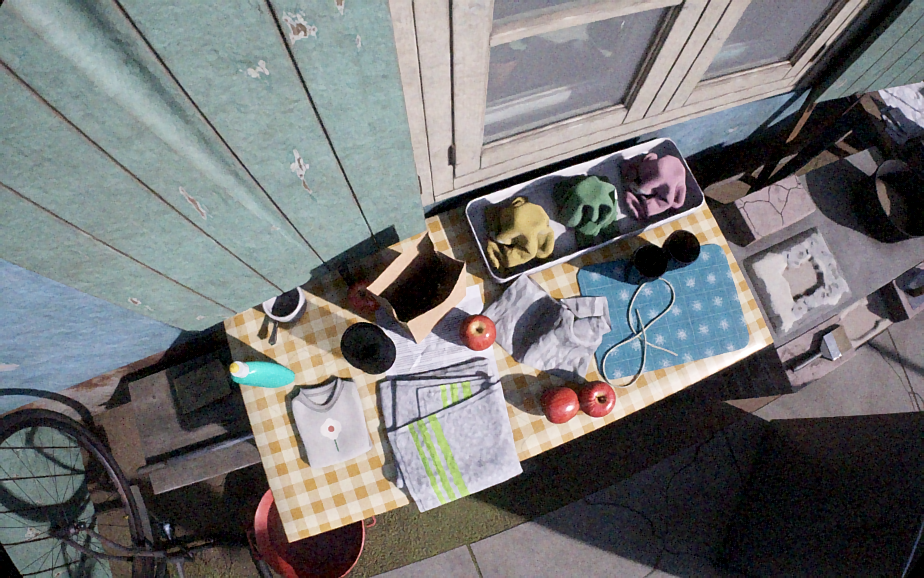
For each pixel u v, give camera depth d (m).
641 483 1.673
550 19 0.649
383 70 0.533
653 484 1.671
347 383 1.023
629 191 1.145
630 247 1.128
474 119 0.814
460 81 0.702
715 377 1.444
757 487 1.560
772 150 1.779
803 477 1.341
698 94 1.018
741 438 1.713
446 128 0.809
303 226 0.782
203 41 0.383
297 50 0.448
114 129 0.415
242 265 0.803
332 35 0.452
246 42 0.409
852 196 1.233
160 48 0.365
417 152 0.837
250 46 0.415
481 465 0.959
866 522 0.995
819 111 1.522
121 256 0.604
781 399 1.753
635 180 1.132
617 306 1.086
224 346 1.537
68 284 0.591
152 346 1.281
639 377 1.045
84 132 0.396
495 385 0.997
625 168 1.163
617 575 1.580
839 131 1.487
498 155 0.970
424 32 0.580
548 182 1.163
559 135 0.982
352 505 0.967
